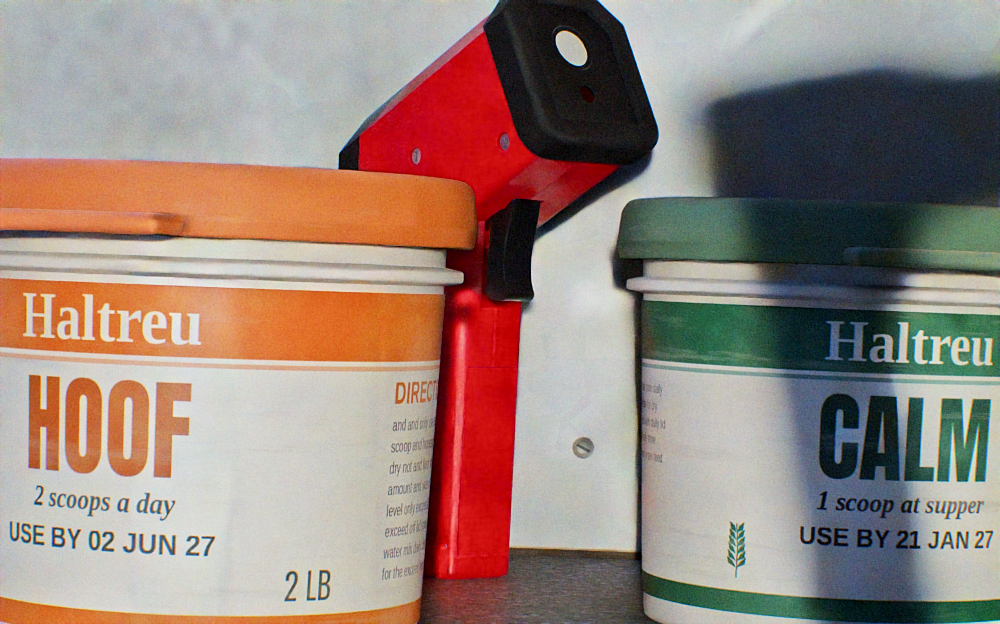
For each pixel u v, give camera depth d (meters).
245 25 0.951
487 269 0.867
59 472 0.655
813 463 0.736
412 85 0.876
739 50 0.949
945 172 0.948
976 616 0.747
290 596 0.655
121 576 0.649
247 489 0.649
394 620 0.682
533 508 0.952
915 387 0.734
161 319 0.645
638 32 0.949
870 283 0.732
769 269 0.739
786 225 0.729
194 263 0.639
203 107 0.952
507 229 0.860
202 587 0.649
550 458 0.952
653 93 0.949
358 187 0.650
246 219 0.638
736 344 0.745
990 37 0.947
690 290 0.750
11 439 0.665
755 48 0.949
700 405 0.755
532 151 0.827
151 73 0.952
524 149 0.829
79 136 0.952
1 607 0.671
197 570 0.648
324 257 0.654
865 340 0.732
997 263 0.712
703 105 0.949
